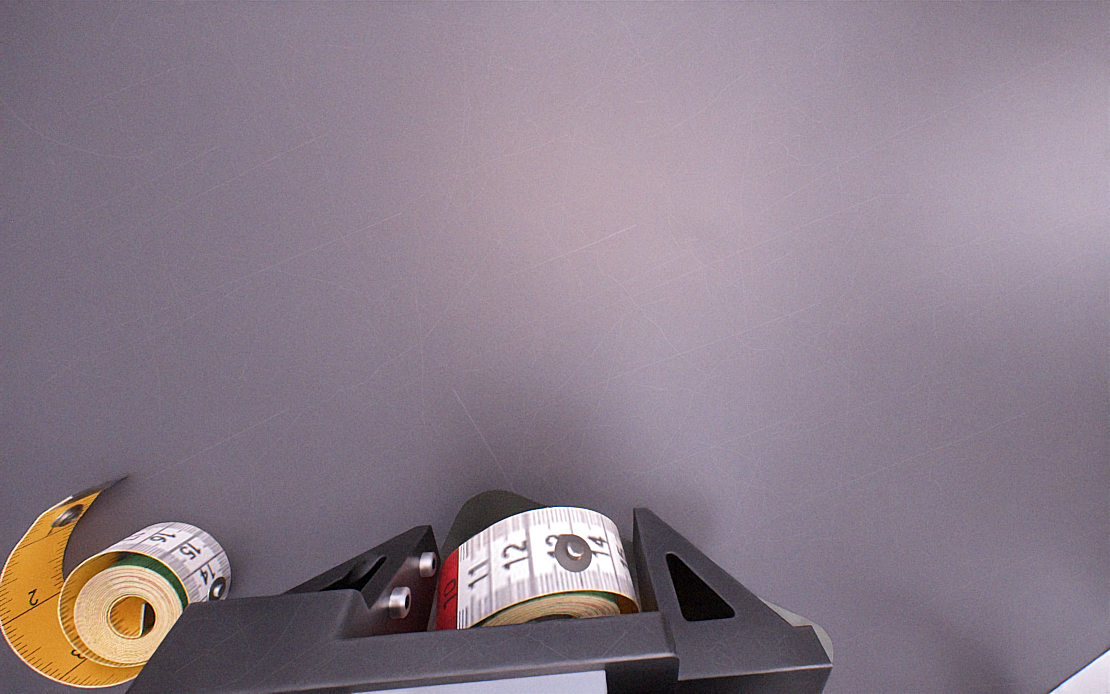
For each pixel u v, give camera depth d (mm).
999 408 206
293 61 176
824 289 197
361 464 187
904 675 210
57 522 168
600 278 190
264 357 182
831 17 190
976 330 203
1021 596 212
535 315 189
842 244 196
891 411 202
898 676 210
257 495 185
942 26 193
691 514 198
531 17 181
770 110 190
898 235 197
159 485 182
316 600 81
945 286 200
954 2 193
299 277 181
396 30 178
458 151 183
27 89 170
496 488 192
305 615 78
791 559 203
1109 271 205
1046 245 203
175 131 175
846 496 203
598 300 190
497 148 184
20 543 159
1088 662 216
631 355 192
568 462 193
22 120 171
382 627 91
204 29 173
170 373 180
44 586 175
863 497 203
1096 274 205
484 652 71
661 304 192
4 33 169
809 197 194
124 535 182
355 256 182
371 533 189
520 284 187
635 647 71
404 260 184
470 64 181
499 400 190
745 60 188
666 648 71
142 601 176
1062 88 199
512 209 185
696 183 190
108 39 171
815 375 199
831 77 191
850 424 201
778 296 195
